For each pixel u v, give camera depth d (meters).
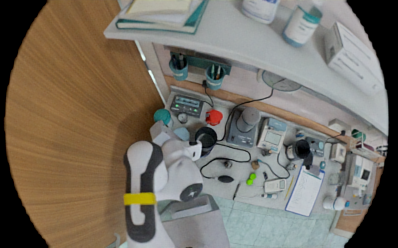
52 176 0.341
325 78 0.275
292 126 0.979
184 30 0.297
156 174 0.395
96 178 0.595
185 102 0.998
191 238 0.816
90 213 0.544
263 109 0.960
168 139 0.565
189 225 0.839
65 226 0.370
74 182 0.451
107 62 0.538
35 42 0.206
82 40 0.373
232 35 0.299
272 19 0.295
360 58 0.208
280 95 0.773
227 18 0.313
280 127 0.916
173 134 0.624
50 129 0.330
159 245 0.262
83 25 0.350
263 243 1.524
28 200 0.226
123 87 0.706
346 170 0.882
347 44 0.216
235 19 0.312
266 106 0.906
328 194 0.868
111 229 0.735
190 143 0.557
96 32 0.420
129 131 0.862
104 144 0.636
